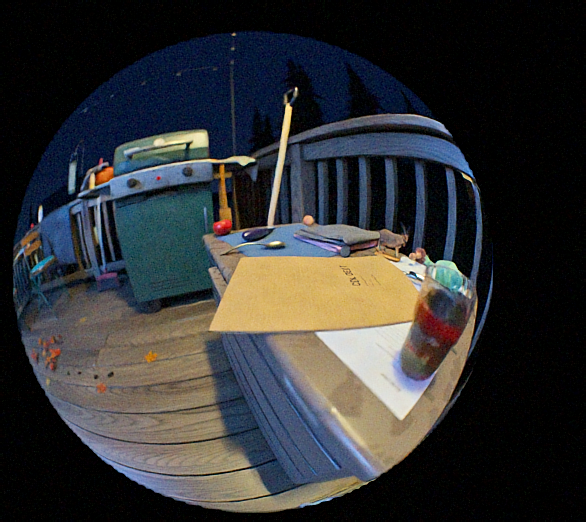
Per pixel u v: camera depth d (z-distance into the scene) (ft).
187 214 3.291
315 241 1.510
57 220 3.643
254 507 0.441
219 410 1.843
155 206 3.014
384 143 1.250
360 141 1.532
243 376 1.507
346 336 0.570
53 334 2.474
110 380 1.979
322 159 2.349
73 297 4.290
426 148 0.790
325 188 2.585
